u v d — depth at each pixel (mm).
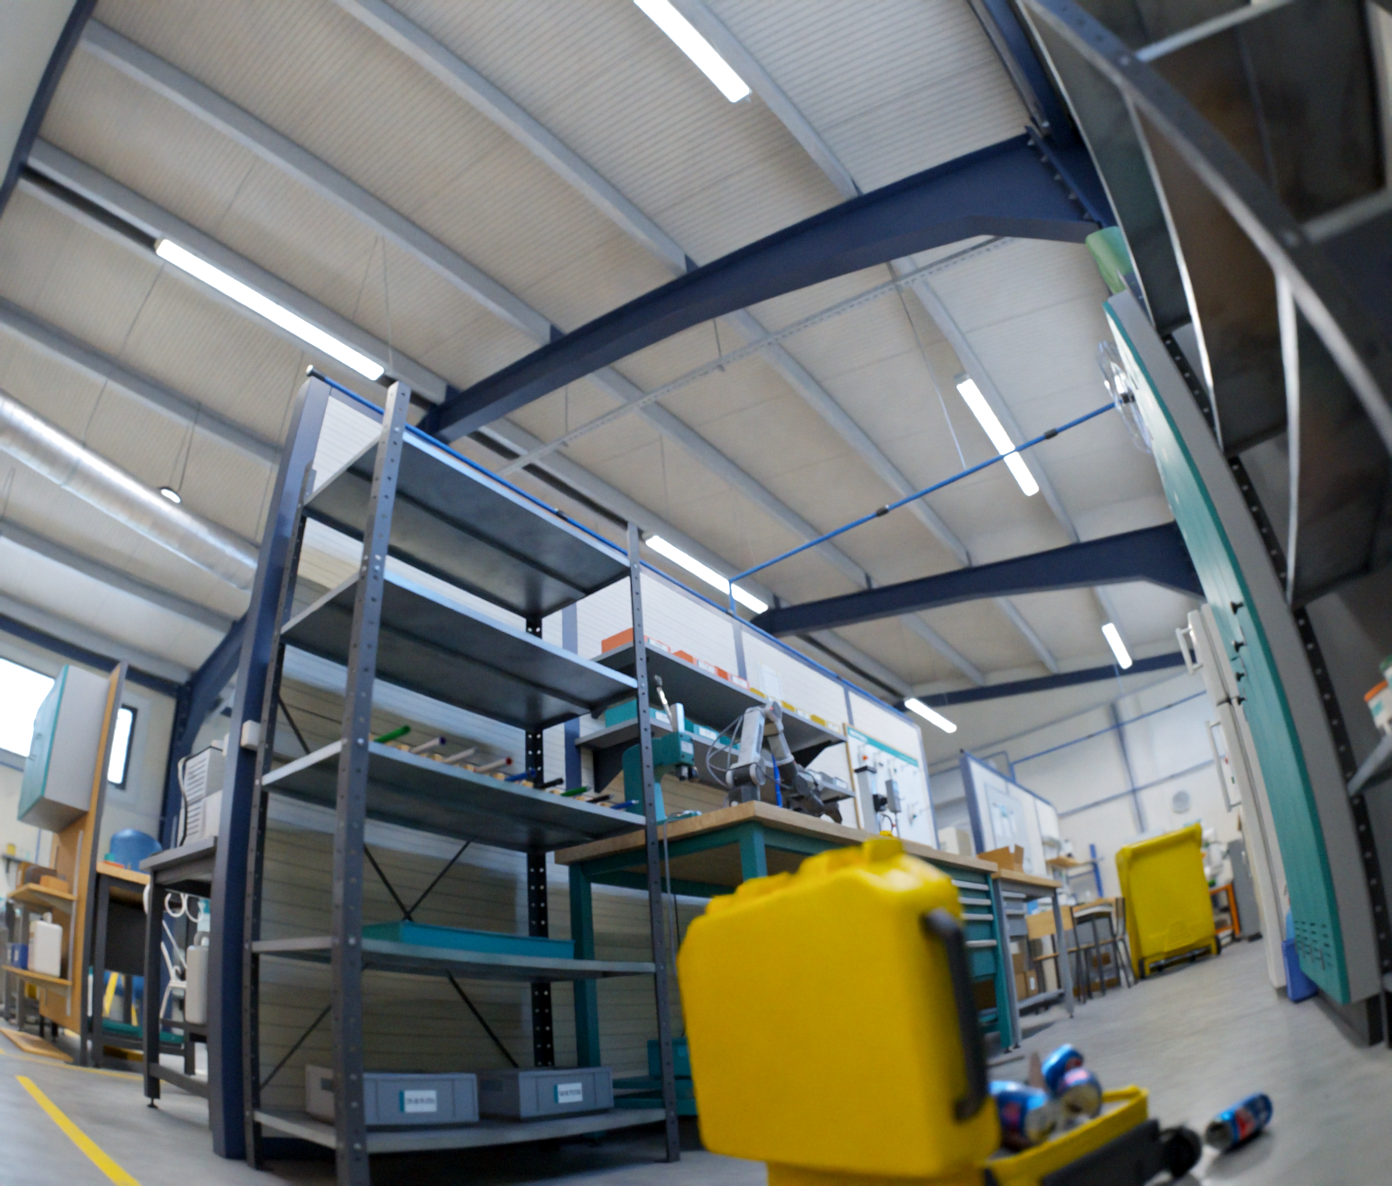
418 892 2037
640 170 4399
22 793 3232
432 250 4926
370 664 1570
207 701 8066
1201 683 9542
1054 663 11017
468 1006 1923
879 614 8770
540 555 2387
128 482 4044
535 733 2501
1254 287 1022
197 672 8383
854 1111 737
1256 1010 1830
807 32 3398
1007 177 3580
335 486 2035
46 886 2653
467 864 2205
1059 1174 638
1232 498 1416
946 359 5665
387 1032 1774
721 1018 986
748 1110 899
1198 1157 690
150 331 5367
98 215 4414
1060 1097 804
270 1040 1526
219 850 1690
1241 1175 604
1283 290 593
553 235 4942
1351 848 1028
